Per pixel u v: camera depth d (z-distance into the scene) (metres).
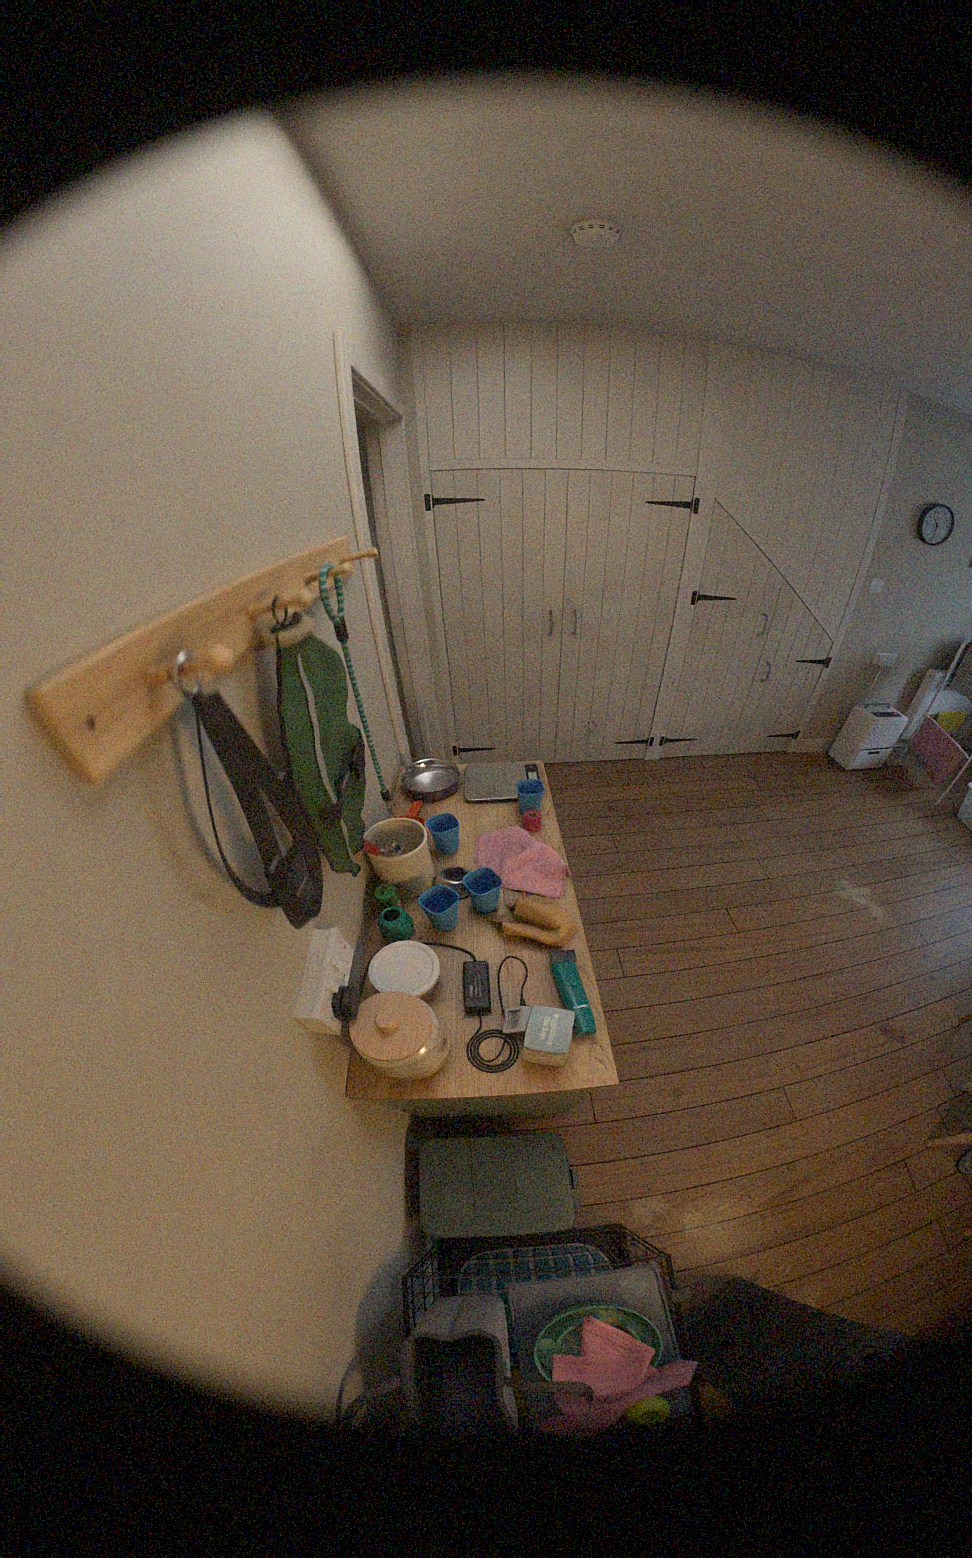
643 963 1.555
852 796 2.363
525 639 2.121
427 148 0.267
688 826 2.197
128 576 0.265
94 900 0.225
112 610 0.254
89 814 0.233
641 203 0.439
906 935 1.543
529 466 1.587
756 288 0.756
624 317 1.109
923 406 1.339
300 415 0.537
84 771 0.221
